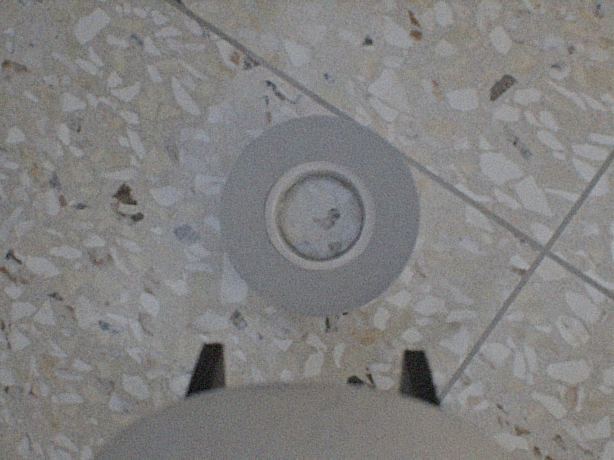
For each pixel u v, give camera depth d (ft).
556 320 0.641
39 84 0.690
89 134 0.684
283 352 0.665
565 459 0.640
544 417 0.642
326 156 0.599
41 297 0.688
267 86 0.668
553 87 0.642
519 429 0.644
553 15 0.643
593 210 0.638
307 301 0.600
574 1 0.641
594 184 0.638
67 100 0.687
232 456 0.197
